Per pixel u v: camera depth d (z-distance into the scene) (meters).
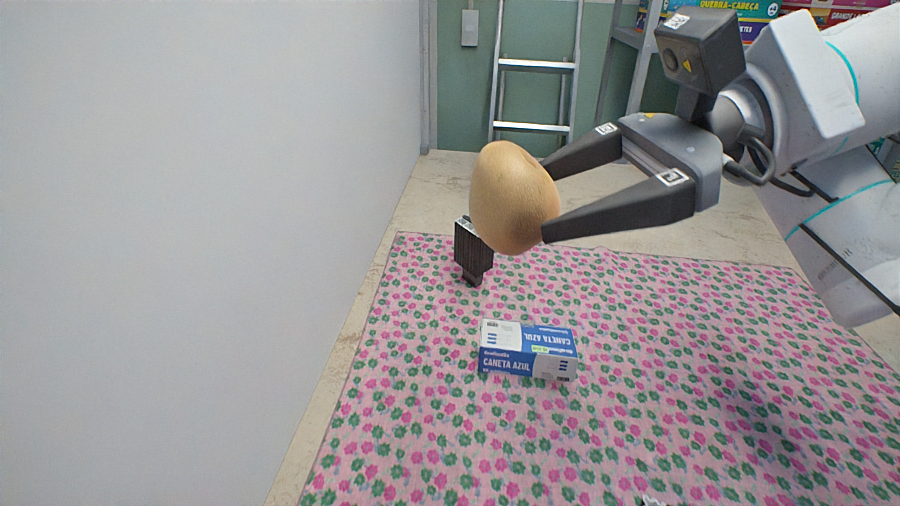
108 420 0.246
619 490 0.467
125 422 0.258
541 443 0.511
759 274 0.838
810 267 0.405
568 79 1.693
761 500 0.464
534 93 1.730
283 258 0.452
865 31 0.329
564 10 1.583
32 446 0.204
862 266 0.361
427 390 0.569
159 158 0.273
